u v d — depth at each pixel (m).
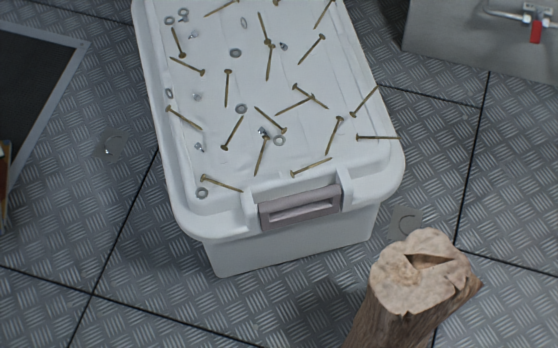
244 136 1.091
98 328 1.298
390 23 1.625
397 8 1.646
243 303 1.314
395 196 1.412
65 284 1.341
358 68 1.139
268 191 1.052
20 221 1.408
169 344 1.280
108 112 1.528
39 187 1.443
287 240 1.226
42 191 1.439
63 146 1.489
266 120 1.104
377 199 1.084
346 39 1.170
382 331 1.010
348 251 1.358
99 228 1.395
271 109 1.113
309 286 1.326
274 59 1.160
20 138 1.500
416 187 1.420
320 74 1.143
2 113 1.533
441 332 1.277
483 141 1.467
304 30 1.188
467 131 1.480
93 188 1.439
